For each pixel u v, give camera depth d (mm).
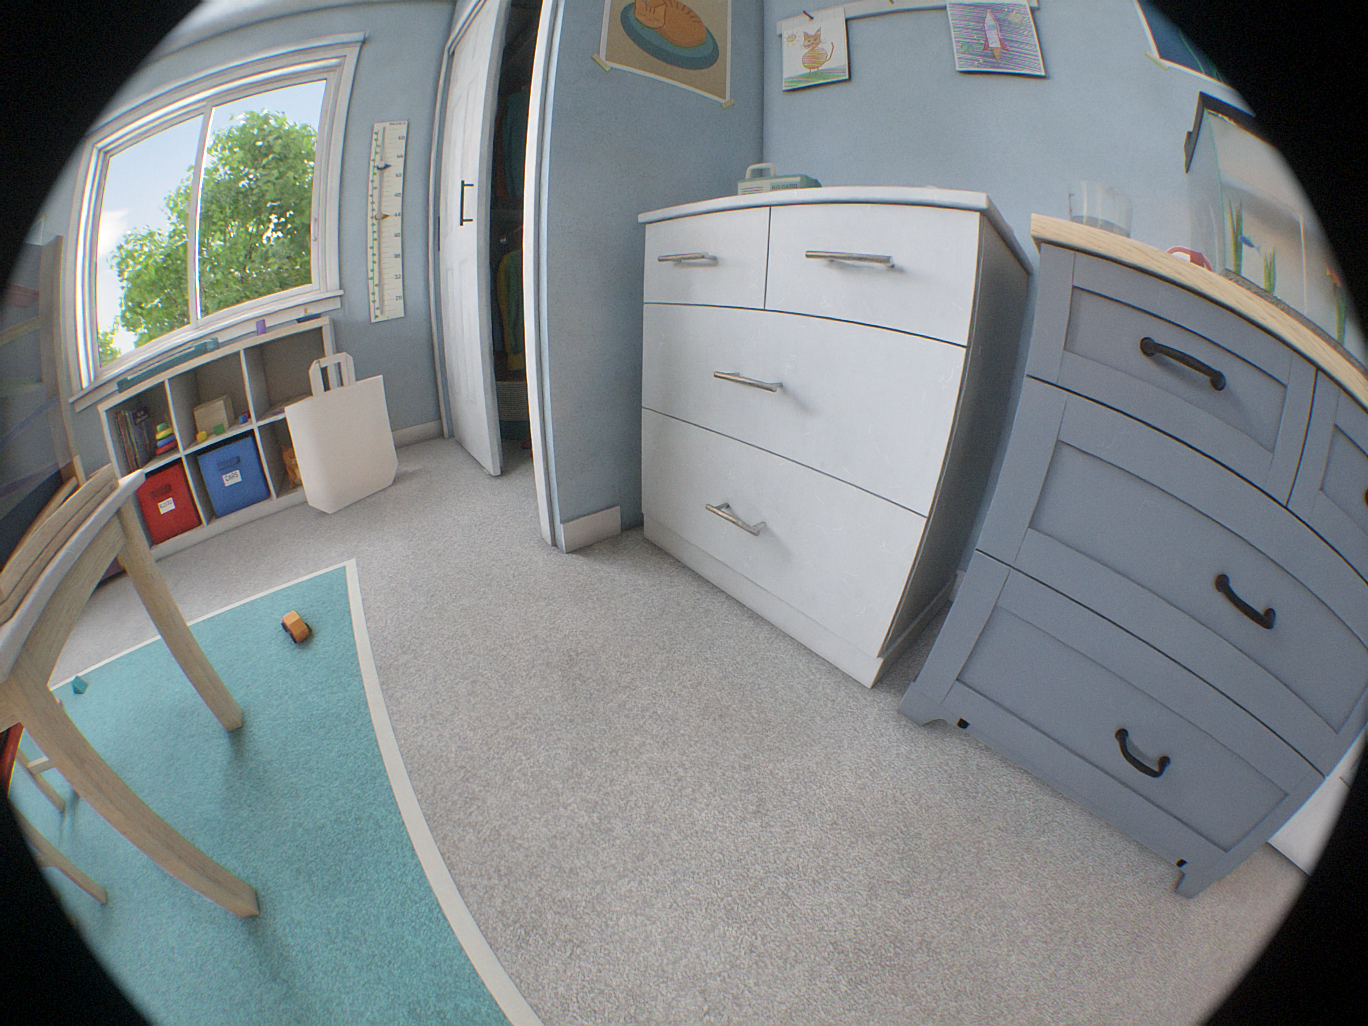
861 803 543
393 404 1763
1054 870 367
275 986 171
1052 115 355
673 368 876
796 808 545
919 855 454
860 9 461
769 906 418
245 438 1104
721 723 684
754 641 856
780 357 670
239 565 952
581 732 656
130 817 125
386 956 287
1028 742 479
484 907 389
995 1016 206
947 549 748
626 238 845
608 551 1124
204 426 1010
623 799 557
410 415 1843
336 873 363
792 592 813
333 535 1137
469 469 1595
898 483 582
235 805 380
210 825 325
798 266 580
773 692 742
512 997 287
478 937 349
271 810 404
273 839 365
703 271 724
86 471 659
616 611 923
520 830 497
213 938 171
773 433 735
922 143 615
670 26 569
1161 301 215
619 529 1191
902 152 662
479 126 891
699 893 437
